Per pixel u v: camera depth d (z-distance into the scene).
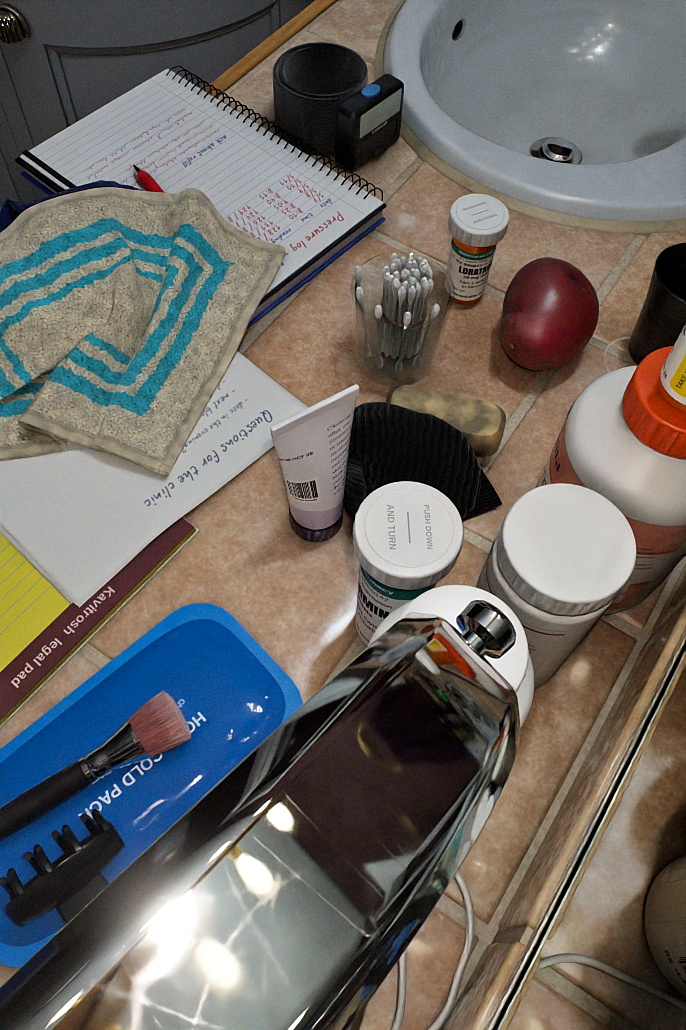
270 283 0.634
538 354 0.584
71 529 0.545
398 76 0.775
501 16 0.949
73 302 0.589
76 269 0.591
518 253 0.688
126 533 0.544
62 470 0.566
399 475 0.557
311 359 0.629
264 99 0.780
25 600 0.521
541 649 0.432
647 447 0.413
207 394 0.604
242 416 0.600
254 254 0.648
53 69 0.999
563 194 0.700
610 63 0.998
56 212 0.601
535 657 0.444
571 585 0.382
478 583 0.453
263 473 0.579
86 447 0.576
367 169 0.735
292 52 0.728
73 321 0.585
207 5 0.958
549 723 0.498
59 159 0.702
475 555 0.552
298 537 0.556
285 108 0.714
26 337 0.581
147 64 0.998
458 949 0.438
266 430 0.595
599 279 0.676
